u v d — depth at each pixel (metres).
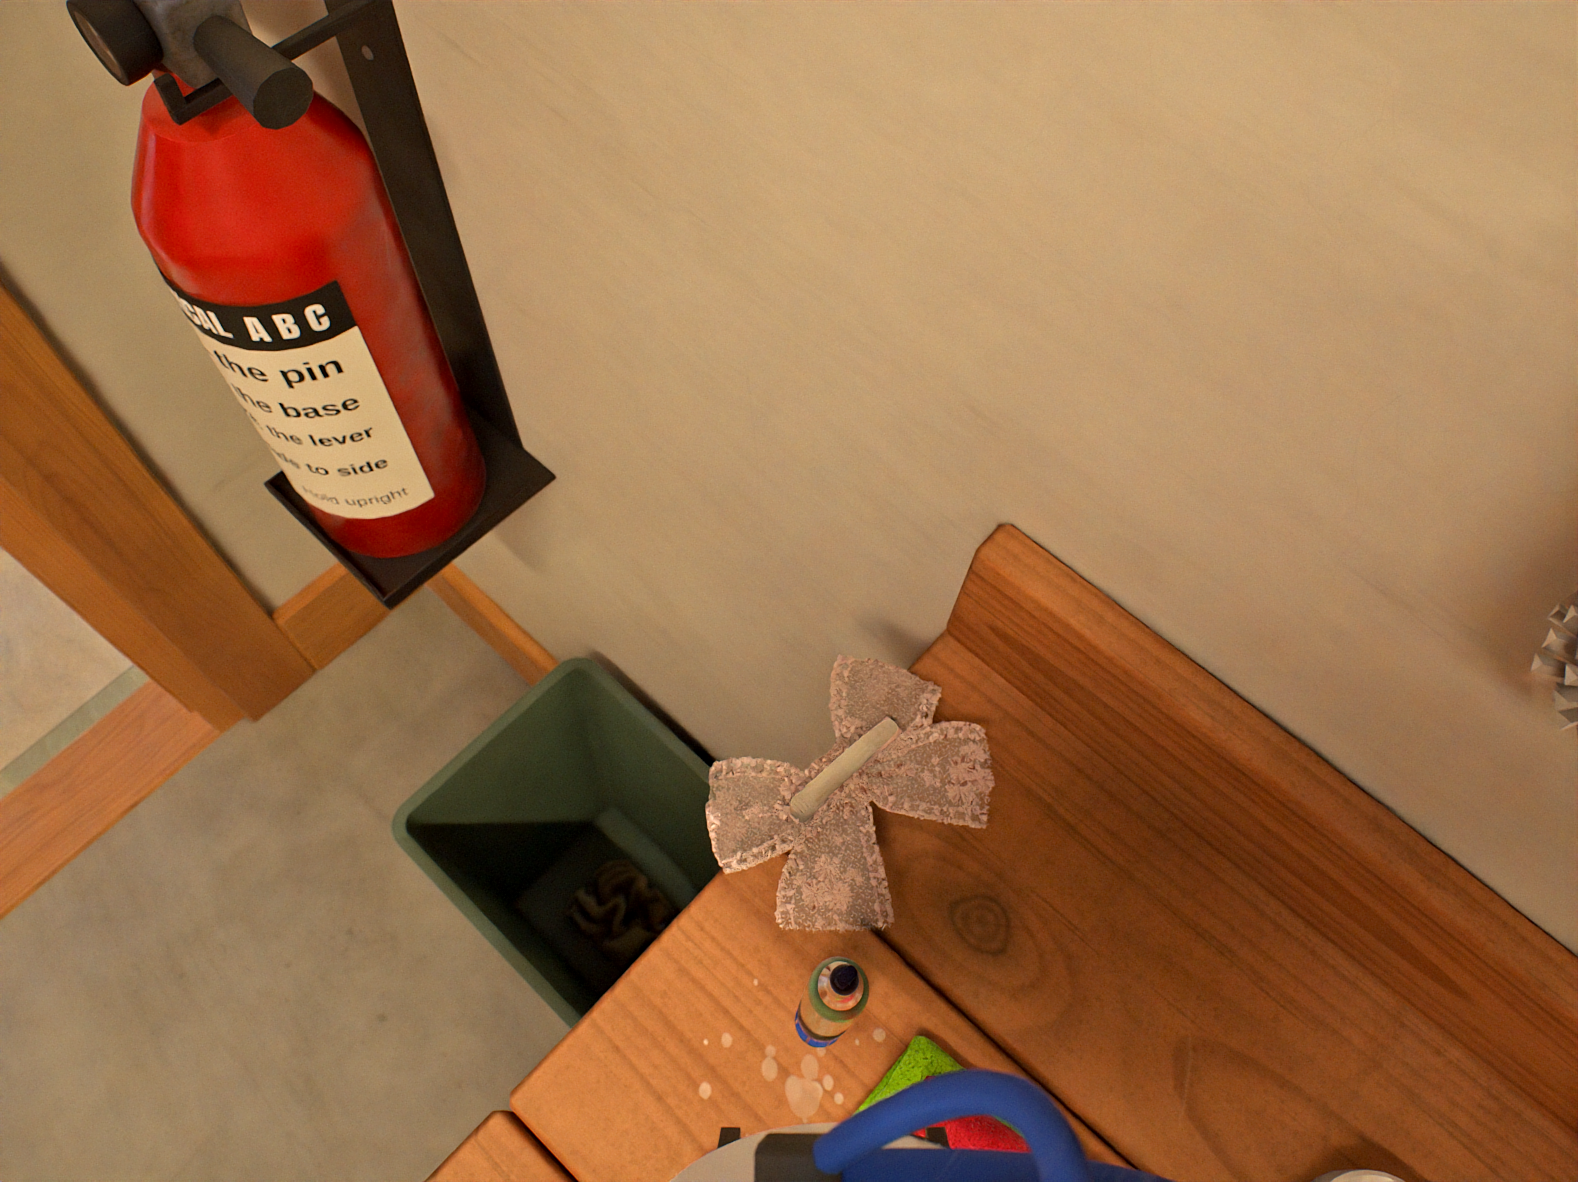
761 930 0.394
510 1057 1.143
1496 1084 0.380
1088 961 0.395
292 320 0.514
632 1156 0.358
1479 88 0.198
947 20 0.275
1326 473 0.286
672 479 0.611
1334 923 0.388
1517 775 0.307
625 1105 0.365
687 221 0.422
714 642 0.759
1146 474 0.335
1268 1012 0.389
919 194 0.323
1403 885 0.345
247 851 1.226
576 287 0.532
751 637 0.697
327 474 0.624
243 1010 1.147
